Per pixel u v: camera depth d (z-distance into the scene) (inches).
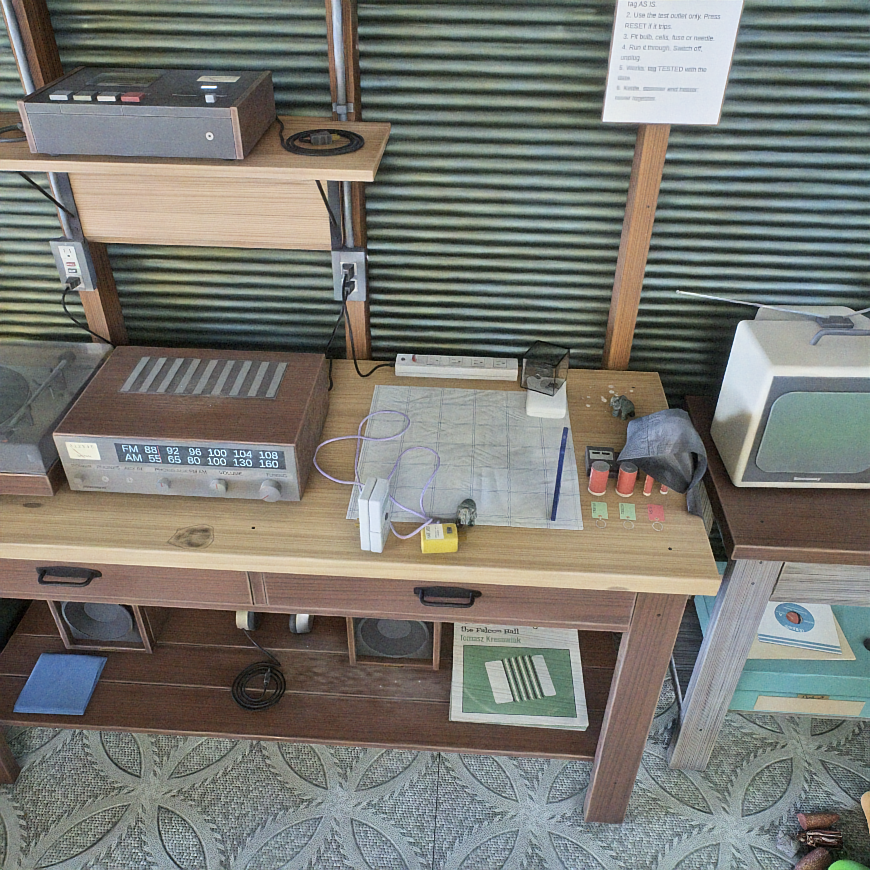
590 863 71.36
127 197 66.41
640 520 57.29
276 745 80.30
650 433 58.60
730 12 56.41
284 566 54.46
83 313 78.50
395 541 55.38
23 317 79.30
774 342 59.57
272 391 60.05
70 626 77.72
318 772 78.04
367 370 72.95
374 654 78.70
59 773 77.72
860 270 71.14
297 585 57.69
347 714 74.19
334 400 69.05
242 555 54.21
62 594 59.90
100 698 75.33
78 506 57.96
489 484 60.24
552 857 71.75
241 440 55.28
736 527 60.25
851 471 61.69
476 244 71.98
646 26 57.25
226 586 58.23
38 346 81.31
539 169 67.42
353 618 75.25
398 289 74.84
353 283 68.31
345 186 64.81
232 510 57.76
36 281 76.92
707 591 53.34
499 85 63.76
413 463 62.16
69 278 69.81
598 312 75.18
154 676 77.34
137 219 67.49
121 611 76.59
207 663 78.60
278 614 83.60
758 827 74.09
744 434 60.91
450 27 61.66
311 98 65.22
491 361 72.20
